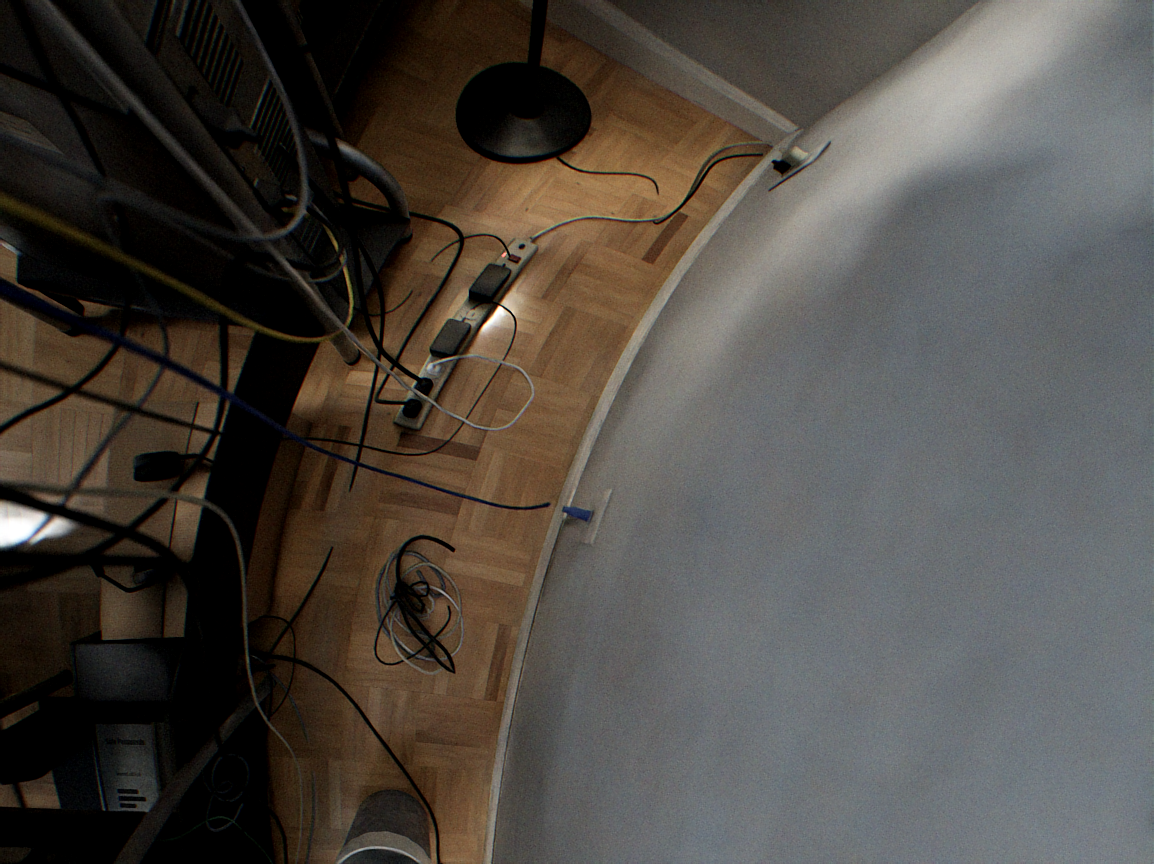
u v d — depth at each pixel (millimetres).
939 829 152
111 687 211
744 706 233
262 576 404
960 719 147
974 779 143
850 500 184
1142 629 106
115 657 201
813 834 194
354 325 275
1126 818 110
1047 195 87
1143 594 105
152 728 304
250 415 167
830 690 189
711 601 265
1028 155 81
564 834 470
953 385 143
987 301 126
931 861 154
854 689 180
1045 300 108
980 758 142
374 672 671
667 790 291
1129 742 110
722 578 257
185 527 212
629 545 389
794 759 204
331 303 193
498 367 495
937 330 146
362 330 292
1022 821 131
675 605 301
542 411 594
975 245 123
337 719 662
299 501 416
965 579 145
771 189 308
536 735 618
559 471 679
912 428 159
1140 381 93
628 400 508
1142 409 95
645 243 448
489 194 223
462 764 868
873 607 174
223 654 329
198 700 287
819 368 203
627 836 337
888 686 168
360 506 501
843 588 186
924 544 156
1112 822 113
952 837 148
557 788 502
